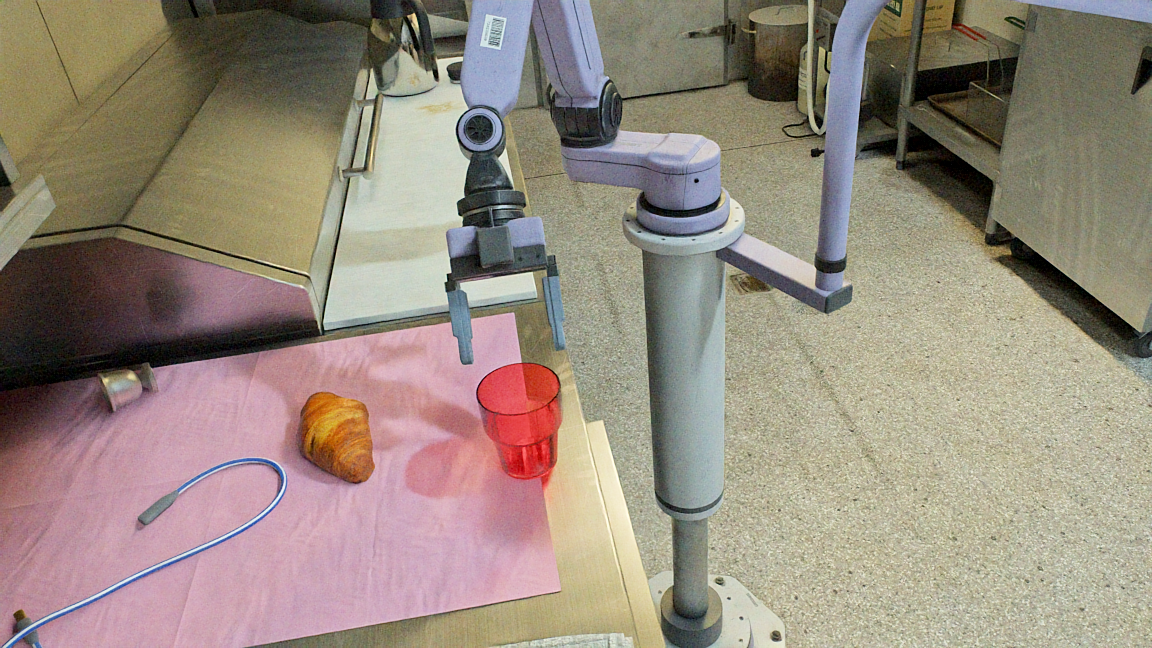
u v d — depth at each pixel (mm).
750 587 1823
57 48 1500
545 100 4428
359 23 2244
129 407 1015
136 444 954
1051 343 2435
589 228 3296
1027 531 1882
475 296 1161
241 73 1620
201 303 1087
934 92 3475
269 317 1112
